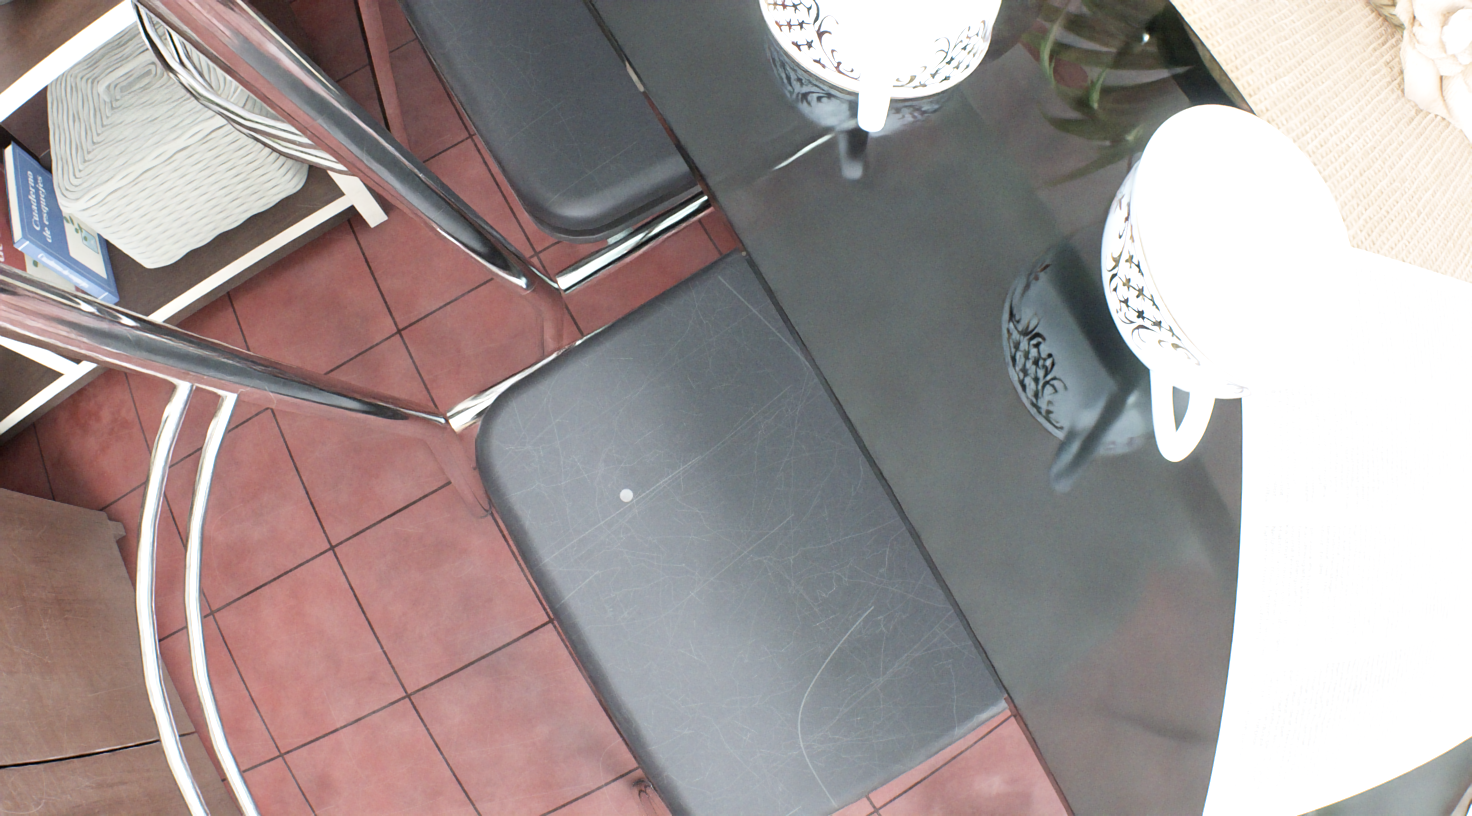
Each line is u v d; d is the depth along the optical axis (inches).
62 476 37.16
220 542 36.46
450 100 44.54
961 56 10.09
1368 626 8.04
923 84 10.35
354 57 45.62
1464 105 9.23
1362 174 10.36
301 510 37.15
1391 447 8.90
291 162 36.84
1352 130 10.64
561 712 34.32
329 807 32.25
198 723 33.23
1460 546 8.22
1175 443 7.45
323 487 37.56
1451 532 8.33
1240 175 8.99
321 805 32.26
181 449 37.96
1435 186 10.36
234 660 34.50
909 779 33.13
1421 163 10.50
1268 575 8.42
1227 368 7.22
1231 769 7.58
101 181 29.96
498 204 42.45
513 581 36.31
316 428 38.51
